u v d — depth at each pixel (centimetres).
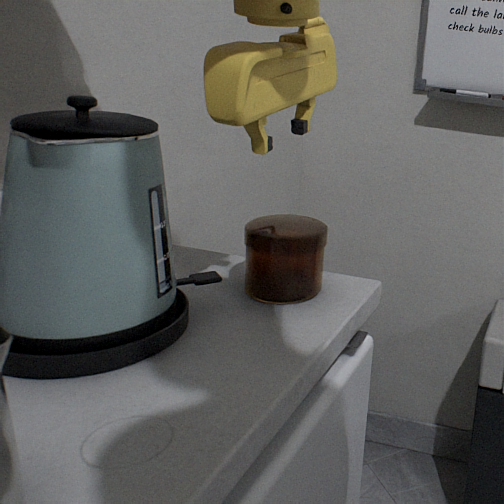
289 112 160.1
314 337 64.1
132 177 54.4
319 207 173.9
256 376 55.8
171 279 60.3
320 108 168.6
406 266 172.4
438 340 174.6
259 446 50.1
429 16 157.8
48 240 51.1
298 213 175.1
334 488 69.0
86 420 47.2
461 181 165.3
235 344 60.9
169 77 110.2
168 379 53.8
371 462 173.8
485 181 164.1
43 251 51.1
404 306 174.6
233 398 52.1
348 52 164.5
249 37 135.2
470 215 166.5
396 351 177.5
